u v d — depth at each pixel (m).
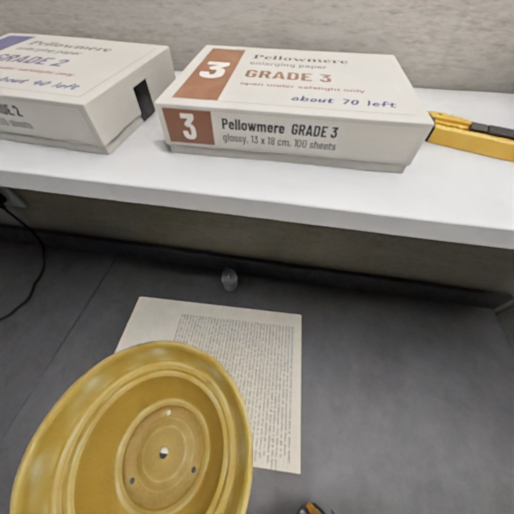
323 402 0.501
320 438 0.466
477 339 0.582
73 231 0.684
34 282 0.653
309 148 0.190
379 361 0.549
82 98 0.181
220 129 0.188
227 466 0.381
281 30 0.284
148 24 0.300
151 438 0.453
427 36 0.270
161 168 0.198
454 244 0.499
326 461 0.446
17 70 0.211
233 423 0.404
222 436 0.410
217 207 0.190
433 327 0.598
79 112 0.181
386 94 0.192
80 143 0.205
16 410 0.488
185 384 0.465
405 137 0.174
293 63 0.233
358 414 0.489
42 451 0.360
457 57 0.279
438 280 0.597
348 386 0.519
